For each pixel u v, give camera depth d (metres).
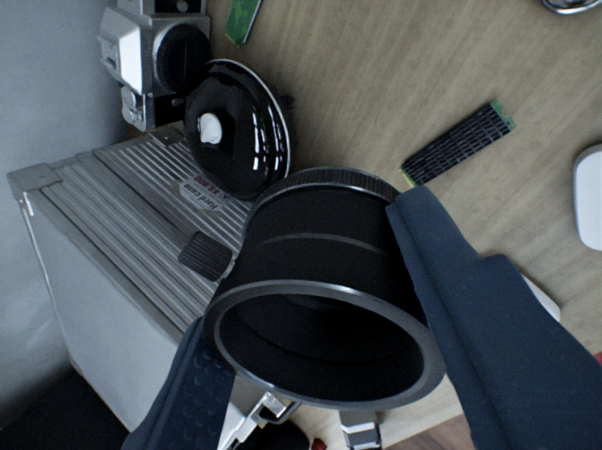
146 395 0.350
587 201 0.196
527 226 0.232
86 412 0.653
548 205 0.219
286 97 0.289
